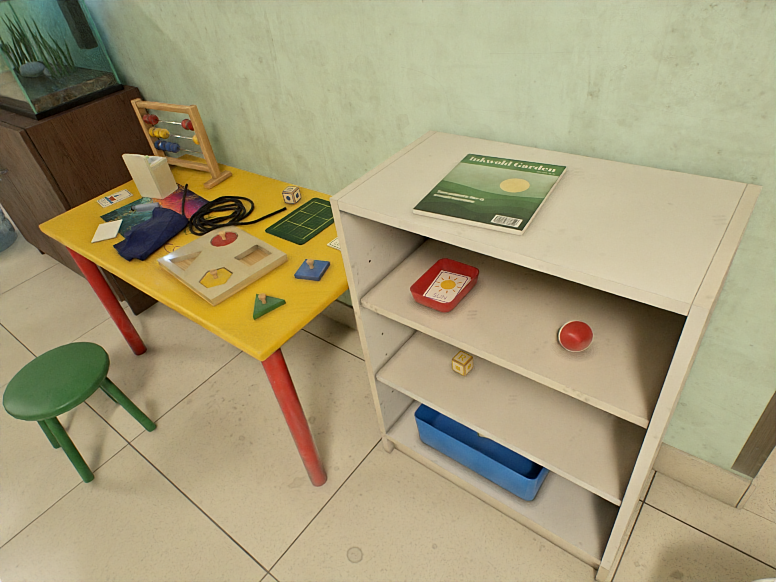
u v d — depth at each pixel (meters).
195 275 1.066
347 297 1.597
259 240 1.144
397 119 1.057
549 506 1.047
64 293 2.052
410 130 1.053
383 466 1.265
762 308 0.814
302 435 1.109
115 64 1.661
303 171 1.362
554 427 0.942
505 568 1.047
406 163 0.895
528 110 0.867
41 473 1.379
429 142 0.953
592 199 0.727
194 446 1.384
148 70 1.556
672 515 1.088
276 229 1.202
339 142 1.208
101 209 1.414
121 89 1.612
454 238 0.705
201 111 1.503
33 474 1.379
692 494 1.117
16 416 1.182
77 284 2.092
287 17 1.084
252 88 1.294
